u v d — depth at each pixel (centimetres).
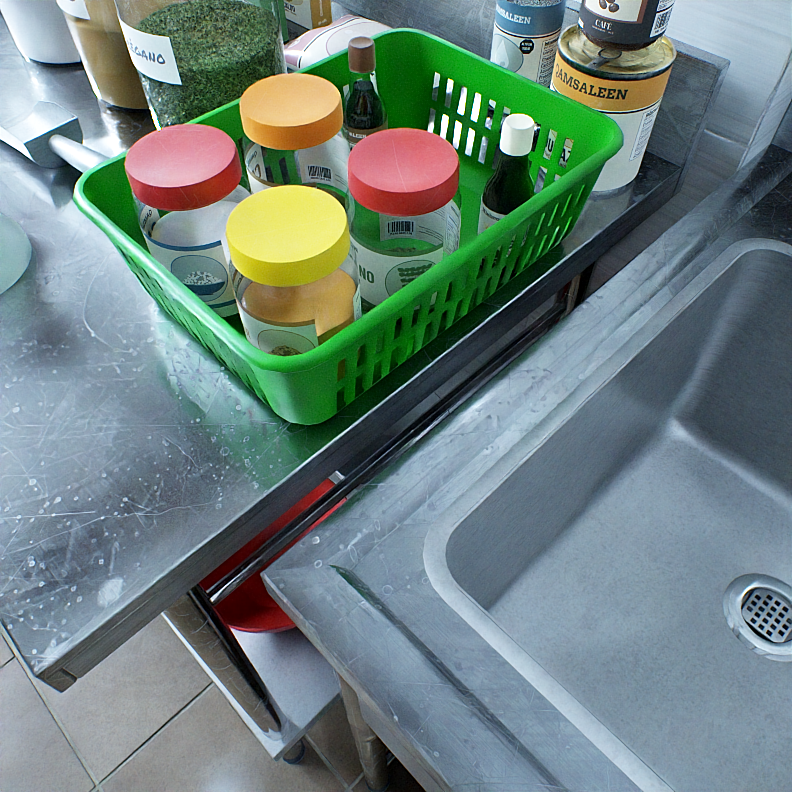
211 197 45.3
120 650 127.0
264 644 107.8
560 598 69.4
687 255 60.0
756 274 63.7
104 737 118.1
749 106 63.1
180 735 118.1
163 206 45.1
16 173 67.2
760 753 60.7
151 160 45.7
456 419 48.8
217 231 51.7
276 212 42.3
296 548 42.9
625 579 70.6
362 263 49.1
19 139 64.0
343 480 67.9
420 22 81.0
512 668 39.5
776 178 67.0
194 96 59.1
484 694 38.7
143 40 56.0
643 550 72.5
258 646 107.6
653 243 60.1
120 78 70.2
